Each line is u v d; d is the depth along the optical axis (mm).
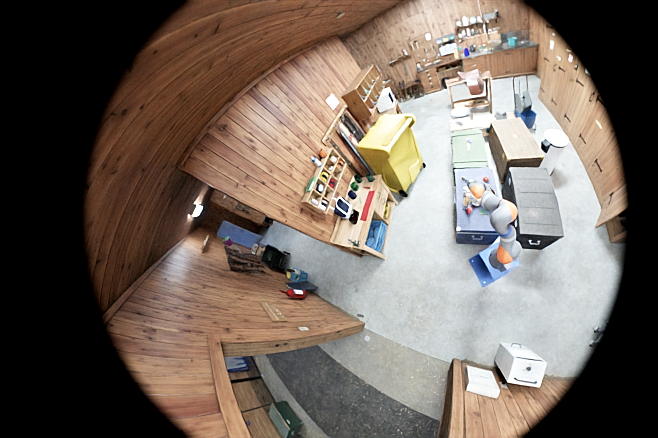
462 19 1628
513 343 867
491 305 1302
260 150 1314
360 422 1271
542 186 982
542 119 1432
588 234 691
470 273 1640
